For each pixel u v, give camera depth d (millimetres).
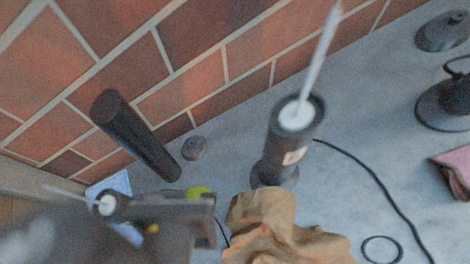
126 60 262
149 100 332
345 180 270
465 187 210
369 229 250
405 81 262
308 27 286
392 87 266
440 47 249
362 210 257
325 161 284
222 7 235
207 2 226
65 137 359
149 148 265
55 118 316
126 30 231
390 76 270
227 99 378
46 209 65
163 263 118
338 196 270
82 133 361
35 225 58
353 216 259
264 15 255
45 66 243
